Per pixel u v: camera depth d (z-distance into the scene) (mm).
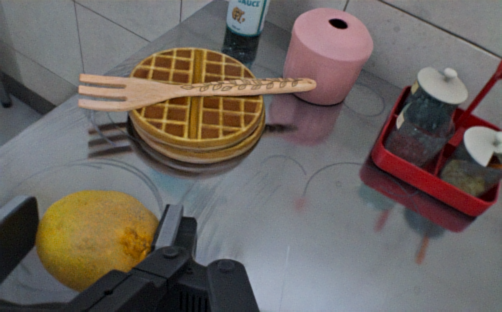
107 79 510
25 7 1110
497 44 575
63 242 153
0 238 149
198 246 443
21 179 455
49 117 515
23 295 380
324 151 560
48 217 166
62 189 456
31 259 403
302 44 558
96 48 1059
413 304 443
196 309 131
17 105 1468
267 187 507
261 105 539
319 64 560
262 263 444
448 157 581
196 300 130
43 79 1301
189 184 490
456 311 447
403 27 630
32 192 447
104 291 108
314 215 493
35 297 381
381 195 530
